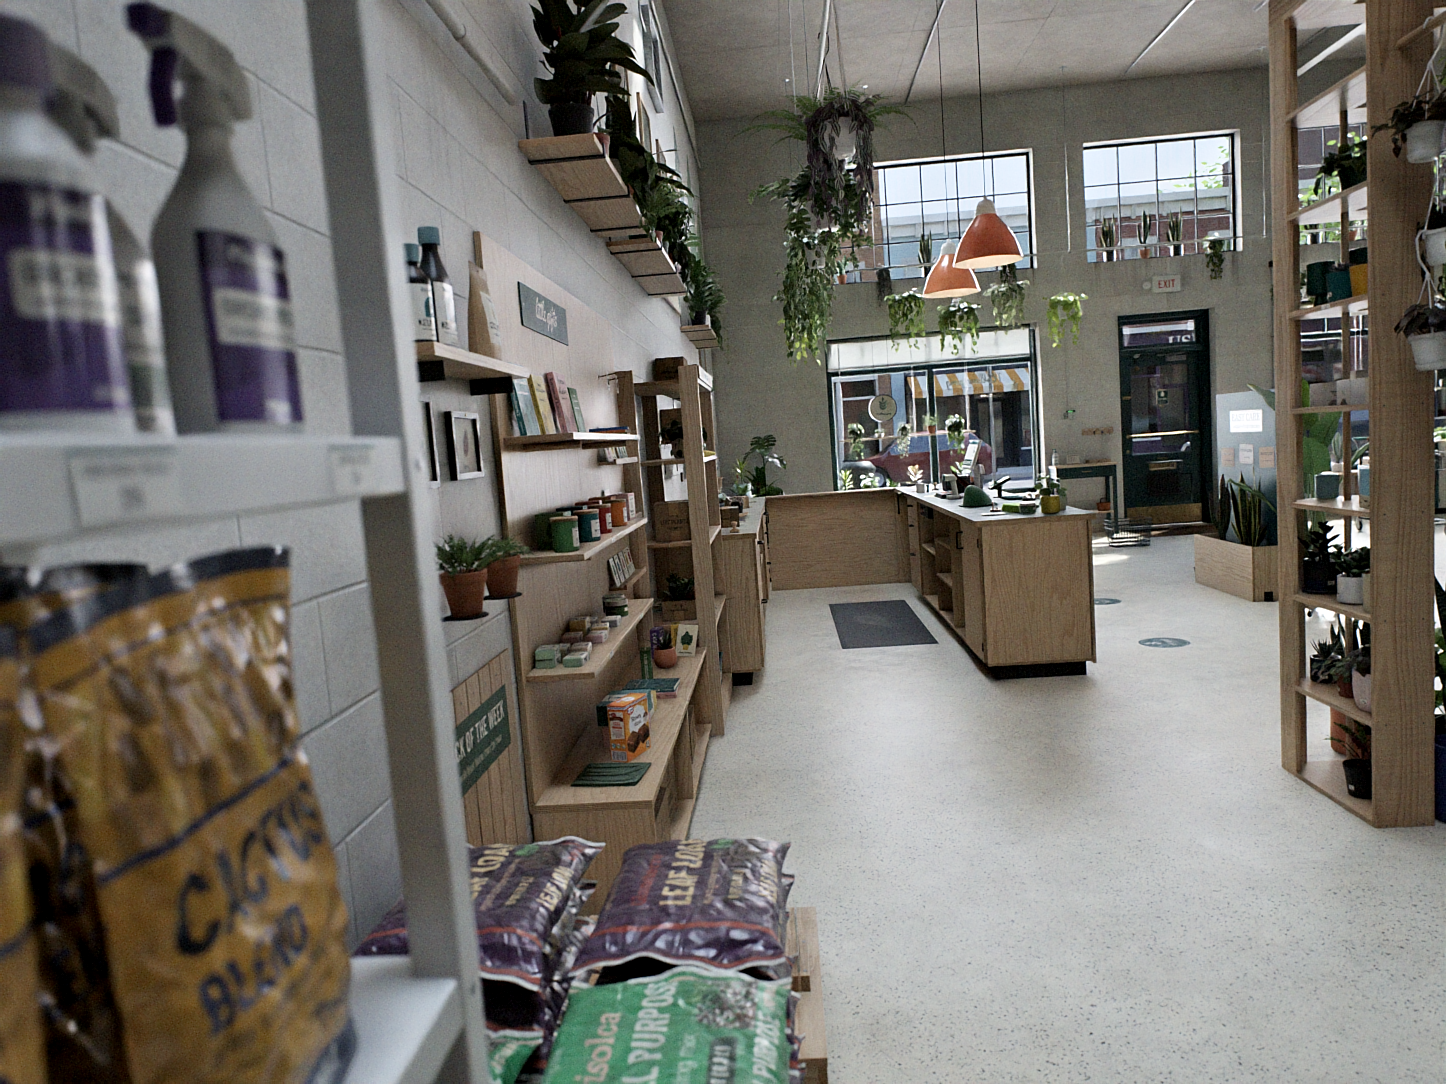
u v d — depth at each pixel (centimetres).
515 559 230.2
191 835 54.7
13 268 44.1
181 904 52.8
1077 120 1152.3
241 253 62.9
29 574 61.2
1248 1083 204.6
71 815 60.0
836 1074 217.3
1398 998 229.5
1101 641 616.2
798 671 596.7
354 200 72.6
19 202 44.1
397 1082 66.0
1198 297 1164.5
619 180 353.9
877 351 1210.9
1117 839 326.9
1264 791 358.2
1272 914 271.5
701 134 1180.9
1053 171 1159.9
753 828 359.3
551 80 322.0
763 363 1204.7
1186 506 1214.3
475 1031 80.8
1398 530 310.2
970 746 433.1
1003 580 533.5
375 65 73.4
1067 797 366.4
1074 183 1159.9
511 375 240.2
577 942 179.9
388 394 74.0
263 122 151.1
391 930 155.0
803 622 754.5
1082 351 1179.3
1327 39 1031.4
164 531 120.2
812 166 404.7
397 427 74.2
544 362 316.6
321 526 161.1
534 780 271.2
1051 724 455.7
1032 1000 239.6
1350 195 313.6
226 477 50.5
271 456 55.1
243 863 58.5
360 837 167.5
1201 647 581.3
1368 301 305.0
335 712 161.5
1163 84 1142.2
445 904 78.0
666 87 842.7
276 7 157.7
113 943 49.8
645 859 173.1
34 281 44.5
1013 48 1020.9
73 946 58.7
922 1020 234.8
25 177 44.2
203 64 62.6
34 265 44.5
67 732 48.5
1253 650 565.0
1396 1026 219.4
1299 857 304.3
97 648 50.9
